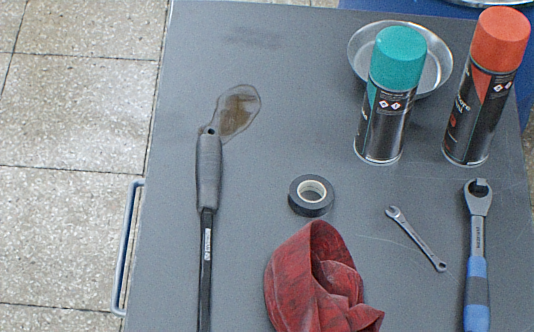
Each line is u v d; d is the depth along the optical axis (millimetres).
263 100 1435
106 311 2329
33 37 2845
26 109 2690
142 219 1326
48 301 2351
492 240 1285
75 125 2650
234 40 1506
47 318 2325
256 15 1535
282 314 1195
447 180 1342
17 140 2630
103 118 2660
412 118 1406
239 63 1478
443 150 1367
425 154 1369
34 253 2428
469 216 1292
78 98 2704
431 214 1312
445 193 1330
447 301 1236
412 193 1332
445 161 1361
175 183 1357
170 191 1350
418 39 1217
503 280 1250
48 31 2856
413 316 1227
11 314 2335
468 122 1288
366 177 1350
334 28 1514
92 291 2361
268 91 1444
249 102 1434
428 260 1272
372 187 1340
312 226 1248
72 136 2629
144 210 1334
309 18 1528
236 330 1227
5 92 2729
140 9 2892
